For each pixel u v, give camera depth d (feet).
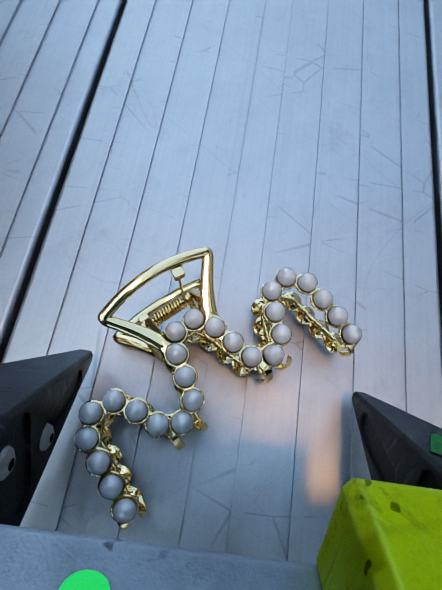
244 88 0.613
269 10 0.684
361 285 0.505
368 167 0.571
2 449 0.237
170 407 0.446
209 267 0.399
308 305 0.492
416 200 0.559
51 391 0.306
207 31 0.659
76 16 0.657
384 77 0.641
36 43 0.626
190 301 0.426
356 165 0.576
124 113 0.590
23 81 0.598
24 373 0.314
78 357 0.383
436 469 0.271
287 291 0.502
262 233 0.529
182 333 0.381
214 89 0.615
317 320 0.465
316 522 0.412
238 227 0.531
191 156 0.563
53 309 0.475
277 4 0.690
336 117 0.606
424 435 0.326
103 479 0.340
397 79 0.640
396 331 0.490
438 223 0.559
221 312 0.488
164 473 0.422
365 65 0.643
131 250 0.512
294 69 0.638
